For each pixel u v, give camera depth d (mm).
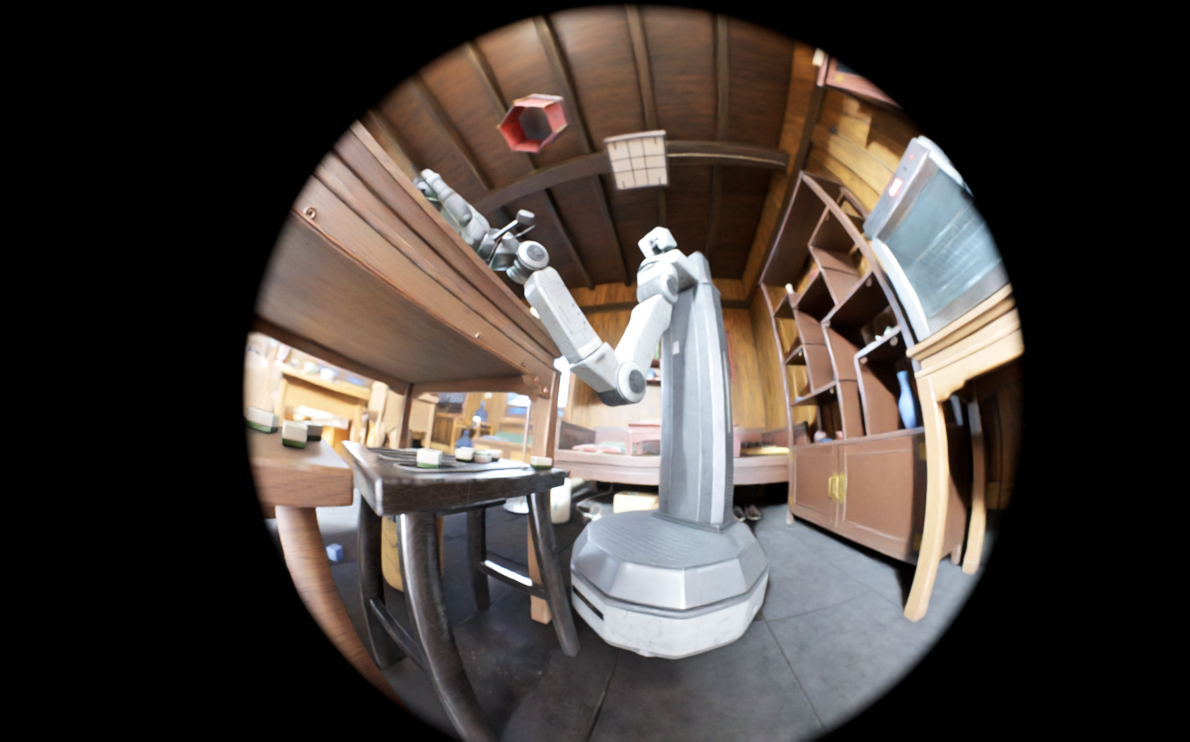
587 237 2314
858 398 712
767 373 2233
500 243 290
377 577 123
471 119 651
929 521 172
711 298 738
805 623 275
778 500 1671
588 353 415
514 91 543
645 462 1423
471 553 345
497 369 511
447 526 736
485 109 612
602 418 2629
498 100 548
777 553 717
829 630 216
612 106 829
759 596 346
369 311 202
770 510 1403
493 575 336
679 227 2125
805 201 755
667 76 553
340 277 112
